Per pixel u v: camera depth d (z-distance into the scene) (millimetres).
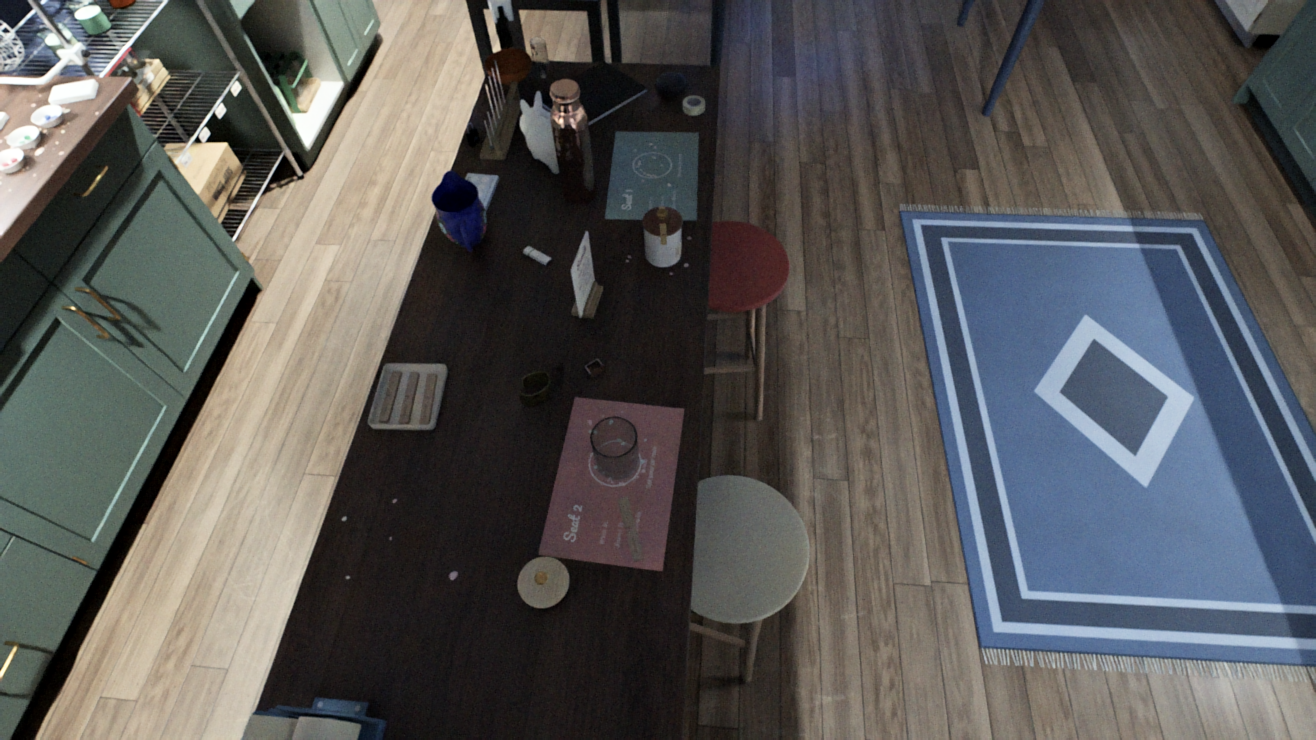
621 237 1482
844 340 2443
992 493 2113
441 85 3327
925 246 2670
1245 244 2638
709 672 1863
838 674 1851
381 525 1144
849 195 2837
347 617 1064
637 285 1408
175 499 2184
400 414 1245
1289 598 1918
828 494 2131
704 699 1827
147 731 1823
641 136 1657
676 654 1021
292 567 2053
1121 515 2063
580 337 1341
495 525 1138
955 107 3131
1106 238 2669
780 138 3043
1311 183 2657
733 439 2243
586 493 1161
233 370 2449
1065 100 3139
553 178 1589
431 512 1154
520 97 1759
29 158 1719
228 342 2517
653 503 1148
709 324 2497
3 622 1693
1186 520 2049
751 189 2871
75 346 1851
